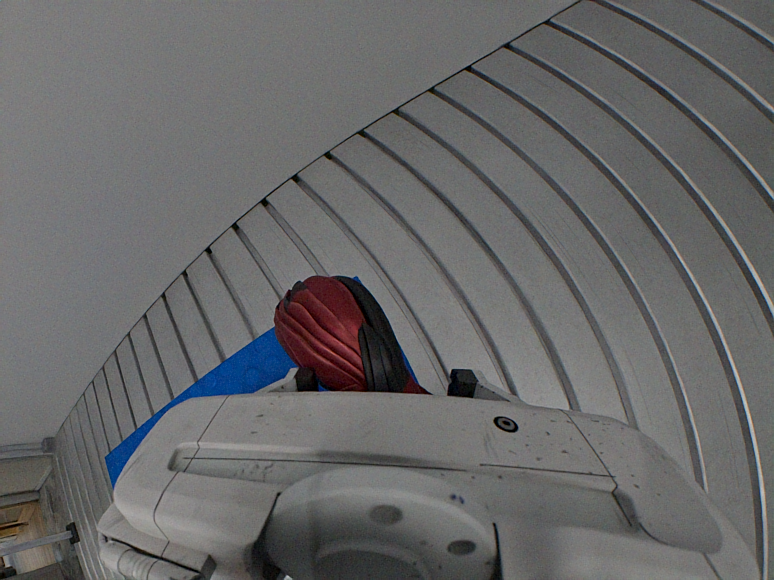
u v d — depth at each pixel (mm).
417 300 176
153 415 416
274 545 74
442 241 142
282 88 99
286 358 268
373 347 105
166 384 397
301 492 55
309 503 53
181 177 190
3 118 73
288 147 165
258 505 67
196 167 181
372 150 142
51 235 207
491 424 55
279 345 270
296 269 240
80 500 658
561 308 93
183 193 211
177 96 101
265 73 85
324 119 129
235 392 316
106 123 111
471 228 123
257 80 92
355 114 119
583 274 70
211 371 333
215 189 214
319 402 90
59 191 161
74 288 297
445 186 118
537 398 127
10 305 272
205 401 120
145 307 390
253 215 251
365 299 106
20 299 271
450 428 60
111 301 350
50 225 194
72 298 313
